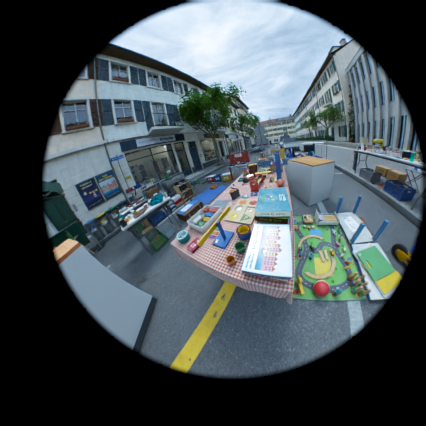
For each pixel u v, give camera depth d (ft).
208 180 14.872
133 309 0.946
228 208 1.919
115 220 6.268
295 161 5.531
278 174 3.456
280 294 0.812
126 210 4.997
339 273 1.535
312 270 2.080
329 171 4.228
